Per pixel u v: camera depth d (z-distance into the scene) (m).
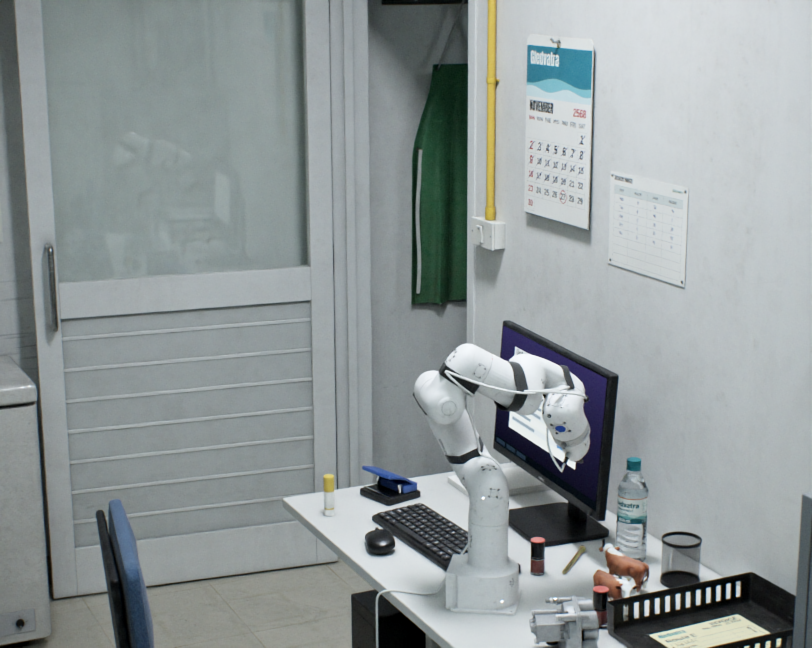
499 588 3.038
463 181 5.327
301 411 5.069
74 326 4.754
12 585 4.481
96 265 4.887
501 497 3.016
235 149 4.797
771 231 2.963
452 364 2.944
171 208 4.951
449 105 5.249
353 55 4.890
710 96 3.093
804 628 1.997
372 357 5.382
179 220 4.790
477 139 4.025
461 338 5.518
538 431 3.481
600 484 3.218
